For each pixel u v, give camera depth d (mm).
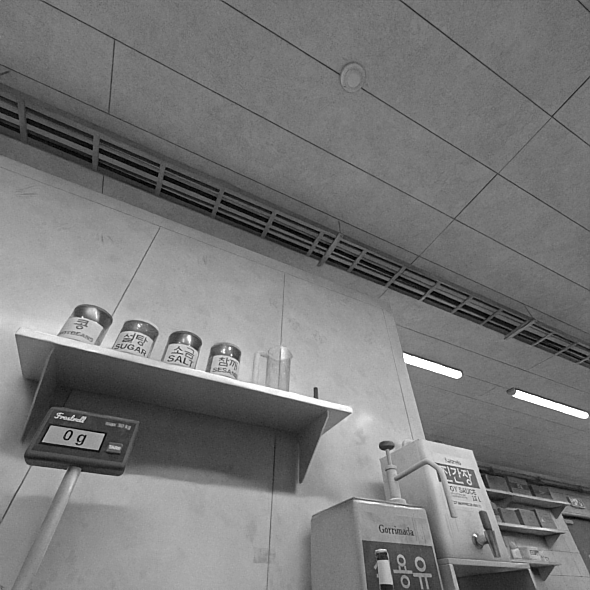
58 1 1210
